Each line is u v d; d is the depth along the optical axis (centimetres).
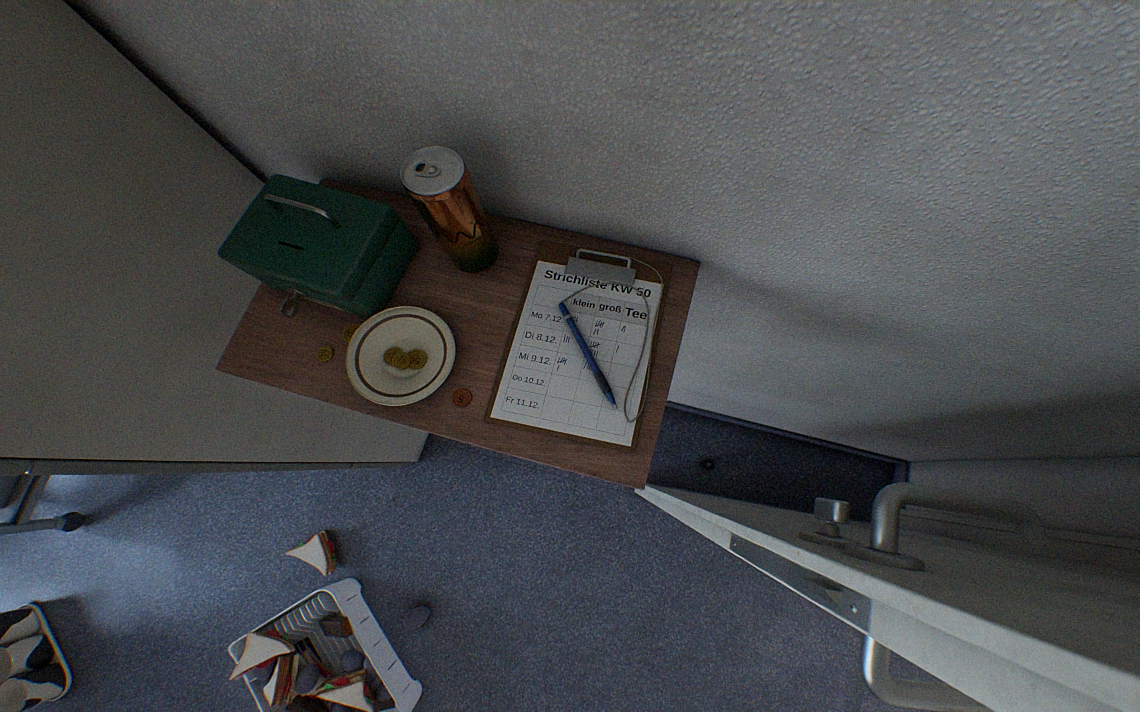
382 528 125.5
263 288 44.8
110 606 116.4
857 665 115.9
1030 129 21.6
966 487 103.7
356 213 38.4
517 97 30.3
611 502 128.7
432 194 31.5
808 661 116.3
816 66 22.3
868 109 23.8
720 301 55.0
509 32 25.1
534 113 31.5
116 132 33.7
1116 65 16.9
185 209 42.5
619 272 44.9
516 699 113.0
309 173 48.8
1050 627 14.1
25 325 31.2
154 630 115.1
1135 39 15.7
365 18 26.1
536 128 33.0
